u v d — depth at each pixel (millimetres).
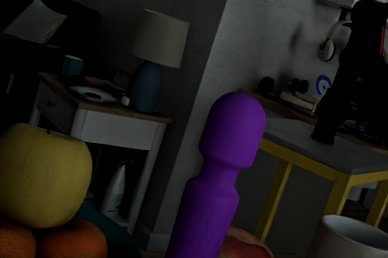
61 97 2315
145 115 2318
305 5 2476
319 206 2016
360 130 2187
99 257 447
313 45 2570
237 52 2374
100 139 2268
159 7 2642
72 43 2867
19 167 418
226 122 436
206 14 2361
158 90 2341
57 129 2756
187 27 2300
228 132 436
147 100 2329
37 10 2992
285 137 1570
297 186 2108
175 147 2403
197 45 2380
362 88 1930
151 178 2507
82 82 2384
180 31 2268
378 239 602
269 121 1752
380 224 2211
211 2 2346
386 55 2423
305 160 1501
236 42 2356
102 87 2592
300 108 2254
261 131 445
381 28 1666
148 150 2396
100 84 2575
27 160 418
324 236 562
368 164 1564
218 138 439
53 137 431
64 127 2257
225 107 438
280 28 2447
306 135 1713
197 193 449
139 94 2319
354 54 1662
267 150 1561
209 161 450
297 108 2263
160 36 2242
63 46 2856
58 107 2325
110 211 2461
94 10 2926
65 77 2453
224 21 2295
